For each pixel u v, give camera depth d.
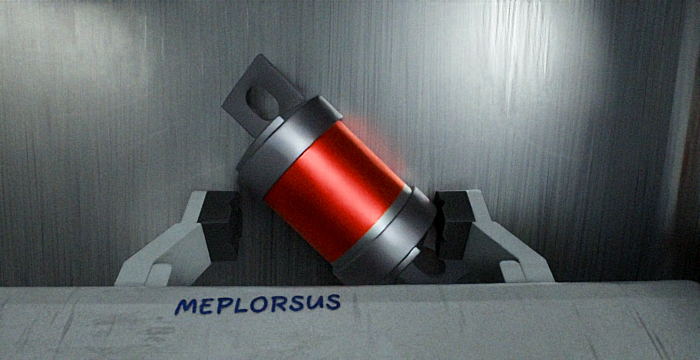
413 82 0.170
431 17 0.167
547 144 0.170
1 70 0.179
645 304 0.113
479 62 0.168
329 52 0.171
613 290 0.116
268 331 0.105
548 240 0.175
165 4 0.172
